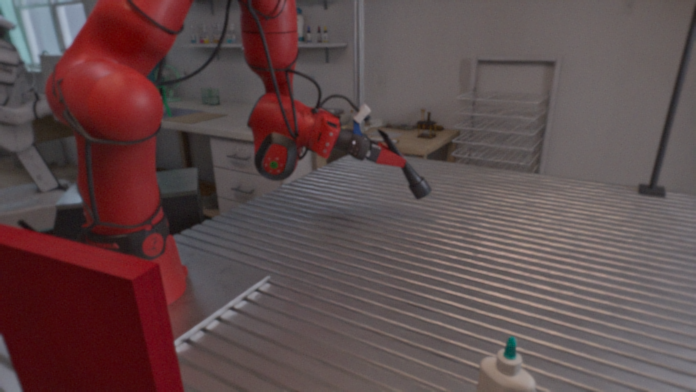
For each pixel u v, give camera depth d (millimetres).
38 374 440
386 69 2335
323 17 2439
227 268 844
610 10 1742
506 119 2039
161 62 703
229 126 2216
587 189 1247
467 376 584
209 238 994
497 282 798
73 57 629
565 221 1042
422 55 2206
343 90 2520
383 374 590
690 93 1691
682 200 1152
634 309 716
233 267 847
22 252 370
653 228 999
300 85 2673
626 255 883
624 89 1799
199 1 2898
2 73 2161
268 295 785
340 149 940
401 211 1120
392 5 2207
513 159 2080
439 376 585
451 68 2149
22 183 4001
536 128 2027
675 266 839
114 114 549
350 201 1193
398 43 2253
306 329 682
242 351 638
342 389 569
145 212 681
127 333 345
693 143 1735
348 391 565
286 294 775
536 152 2060
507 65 2008
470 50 2074
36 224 2417
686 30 1640
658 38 1690
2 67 2149
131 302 328
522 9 1904
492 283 796
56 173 4274
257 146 925
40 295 383
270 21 794
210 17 2891
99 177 626
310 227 1039
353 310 733
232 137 2119
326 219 1081
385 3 2224
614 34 1759
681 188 1803
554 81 1887
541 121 2006
